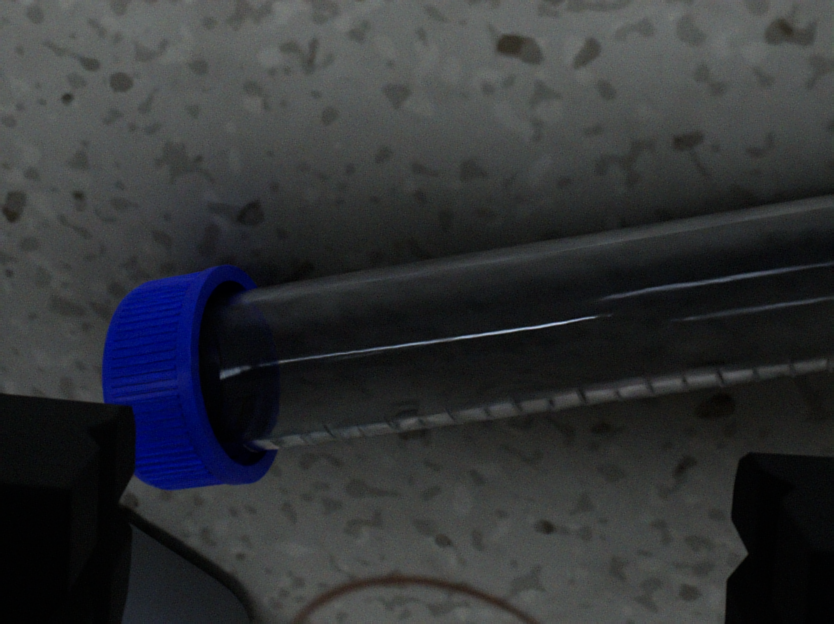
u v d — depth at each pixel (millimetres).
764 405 134
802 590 74
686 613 147
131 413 91
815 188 124
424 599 157
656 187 129
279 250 144
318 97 136
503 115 130
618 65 125
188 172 144
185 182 144
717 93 123
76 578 78
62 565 76
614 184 130
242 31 135
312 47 134
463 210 136
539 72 128
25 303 157
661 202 129
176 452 128
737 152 125
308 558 160
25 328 159
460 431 146
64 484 76
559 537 148
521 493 147
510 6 126
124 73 141
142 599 155
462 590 154
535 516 148
